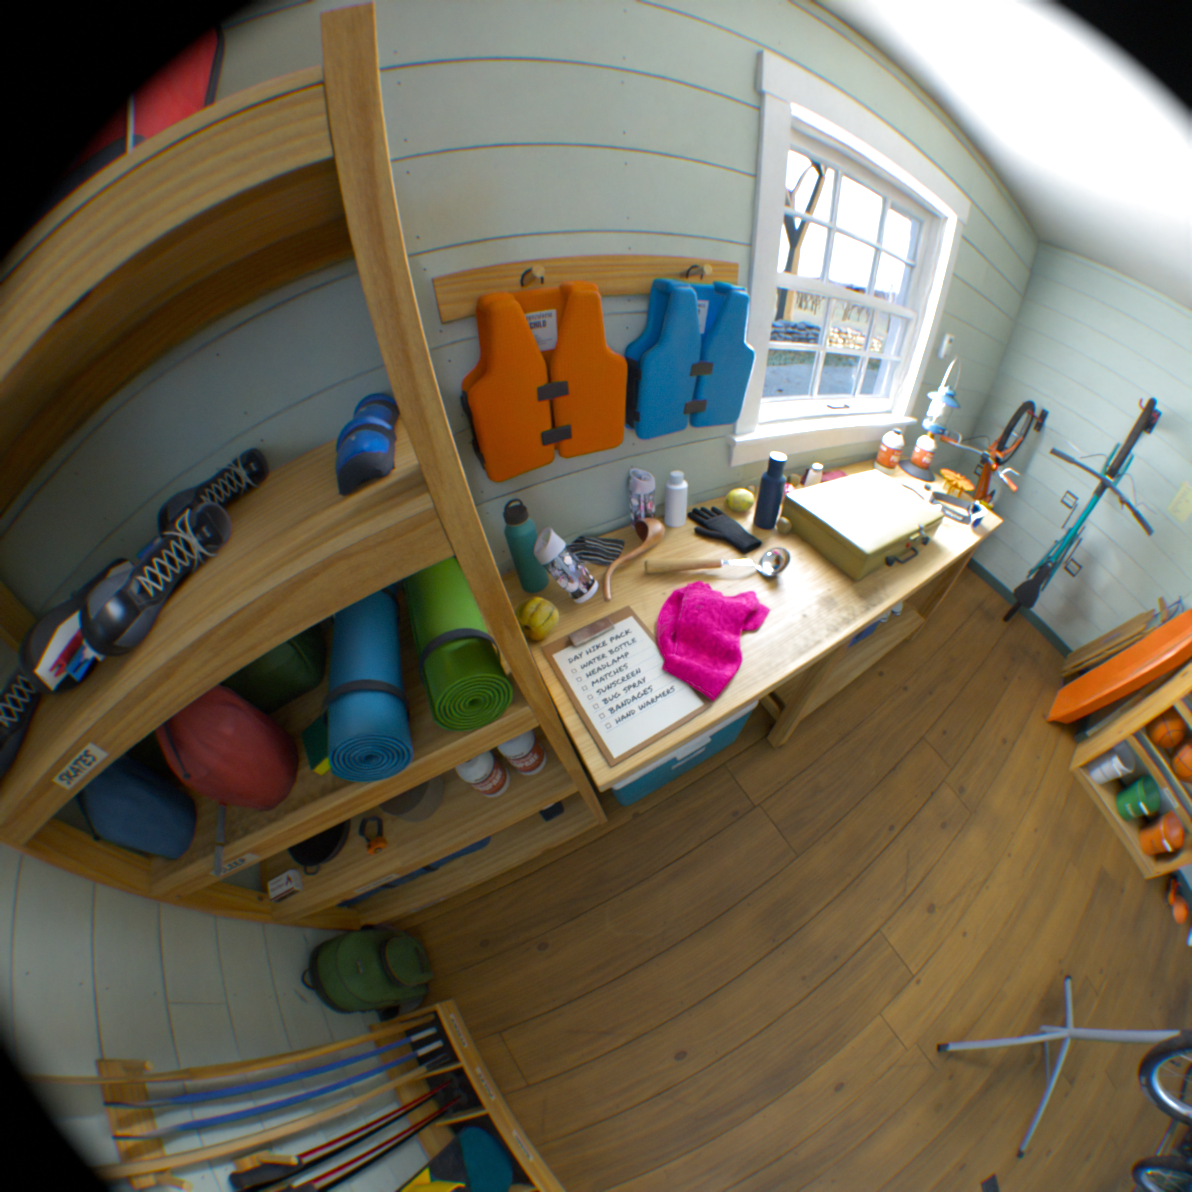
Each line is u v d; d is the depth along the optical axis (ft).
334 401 1.531
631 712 2.311
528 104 0.731
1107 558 4.548
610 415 2.355
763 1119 2.302
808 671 3.909
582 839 4.502
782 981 3.373
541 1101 2.455
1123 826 3.469
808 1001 3.187
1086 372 3.337
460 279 1.408
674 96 0.882
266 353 1.075
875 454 4.949
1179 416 2.014
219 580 0.835
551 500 2.974
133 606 0.587
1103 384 3.146
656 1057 2.873
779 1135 2.139
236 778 1.241
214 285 0.570
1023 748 4.948
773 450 3.794
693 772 5.067
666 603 2.850
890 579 3.121
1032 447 5.214
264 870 2.315
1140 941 2.248
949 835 4.251
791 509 3.344
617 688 2.416
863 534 2.964
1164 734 2.706
